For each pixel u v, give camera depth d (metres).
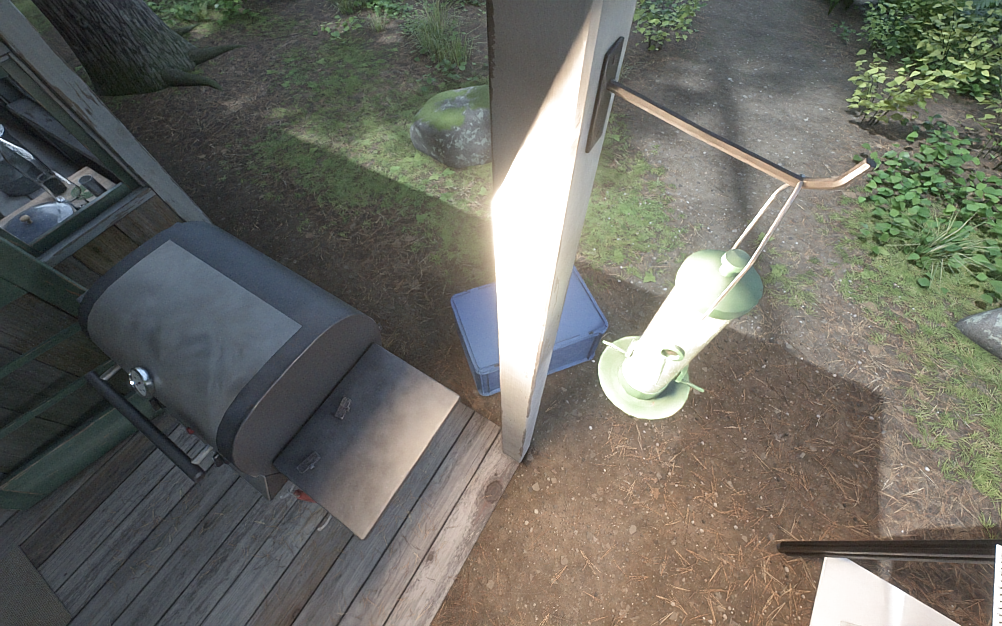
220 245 1.083
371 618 1.478
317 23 3.919
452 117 2.552
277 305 0.950
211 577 1.571
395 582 1.531
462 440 1.791
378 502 0.902
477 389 1.892
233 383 0.848
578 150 0.363
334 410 1.018
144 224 1.664
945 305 2.001
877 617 1.228
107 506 1.727
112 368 1.032
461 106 2.585
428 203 2.565
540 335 0.672
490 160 2.725
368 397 1.031
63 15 2.968
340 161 2.826
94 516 1.709
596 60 0.298
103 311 0.978
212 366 0.872
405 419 0.996
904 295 2.044
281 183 2.738
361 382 1.053
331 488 0.922
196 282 0.992
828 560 1.308
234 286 0.981
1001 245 2.166
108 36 3.116
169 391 0.888
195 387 0.862
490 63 0.333
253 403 0.825
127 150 1.505
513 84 0.336
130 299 0.978
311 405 0.994
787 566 1.490
